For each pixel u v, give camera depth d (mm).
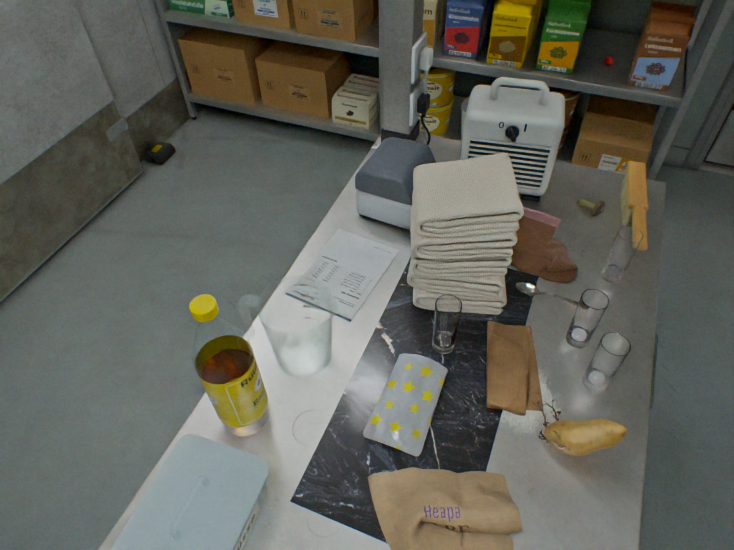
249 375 769
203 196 2655
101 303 2216
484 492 762
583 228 1173
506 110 1108
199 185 2713
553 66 2162
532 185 1196
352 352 975
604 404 894
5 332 2129
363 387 925
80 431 1840
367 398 911
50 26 2092
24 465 1765
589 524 771
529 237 1131
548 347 972
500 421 879
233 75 2815
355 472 827
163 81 2853
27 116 2104
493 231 879
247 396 791
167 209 2597
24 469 1756
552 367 944
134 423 1855
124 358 2034
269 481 823
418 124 1378
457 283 972
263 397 839
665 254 2318
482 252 905
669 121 2592
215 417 897
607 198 1237
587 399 901
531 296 1049
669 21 1926
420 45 1195
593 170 1306
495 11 2086
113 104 2477
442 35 2390
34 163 2185
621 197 1236
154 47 2731
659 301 2149
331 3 2316
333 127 2757
